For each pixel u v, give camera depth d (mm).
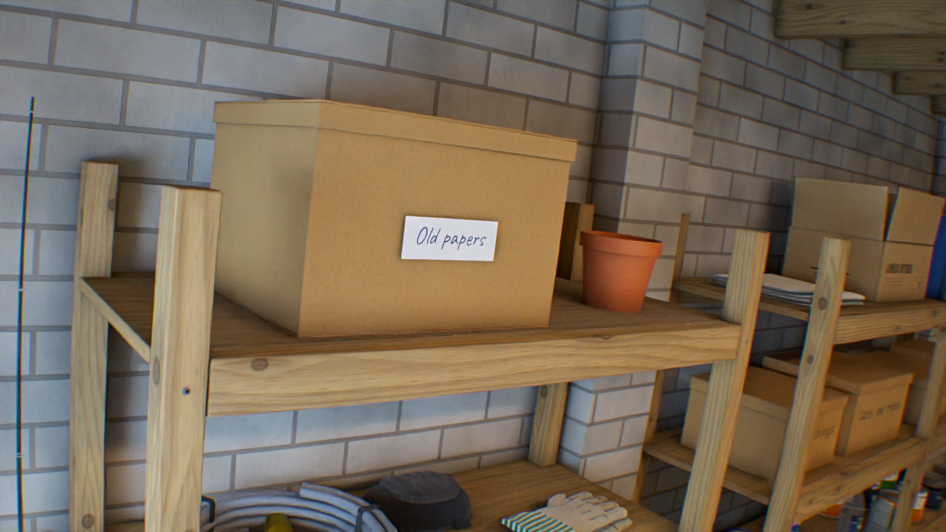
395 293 892
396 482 1283
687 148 1656
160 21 1076
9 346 1026
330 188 821
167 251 677
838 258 1410
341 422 1372
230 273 992
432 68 1358
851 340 1507
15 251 1013
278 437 1303
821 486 1588
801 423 1460
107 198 1014
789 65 2043
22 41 972
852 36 1806
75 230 1057
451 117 1400
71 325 1074
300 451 1332
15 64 972
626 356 1056
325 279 836
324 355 776
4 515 1052
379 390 822
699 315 1283
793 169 2135
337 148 818
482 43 1412
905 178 2665
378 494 1259
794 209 1941
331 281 841
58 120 1018
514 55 1460
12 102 978
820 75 2158
